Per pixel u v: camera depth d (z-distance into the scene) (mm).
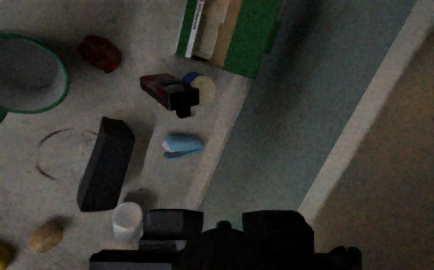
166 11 357
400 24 303
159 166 493
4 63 266
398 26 305
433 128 269
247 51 367
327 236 344
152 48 370
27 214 366
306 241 135
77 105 340
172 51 393
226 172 517
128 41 343
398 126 294
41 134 328
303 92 397
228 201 503
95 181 345
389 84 306
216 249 101
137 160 451
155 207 544
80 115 348
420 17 289
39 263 420
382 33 318
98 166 337
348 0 357
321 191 357
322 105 370
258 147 457
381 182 301
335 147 349
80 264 481
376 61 320
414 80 287
